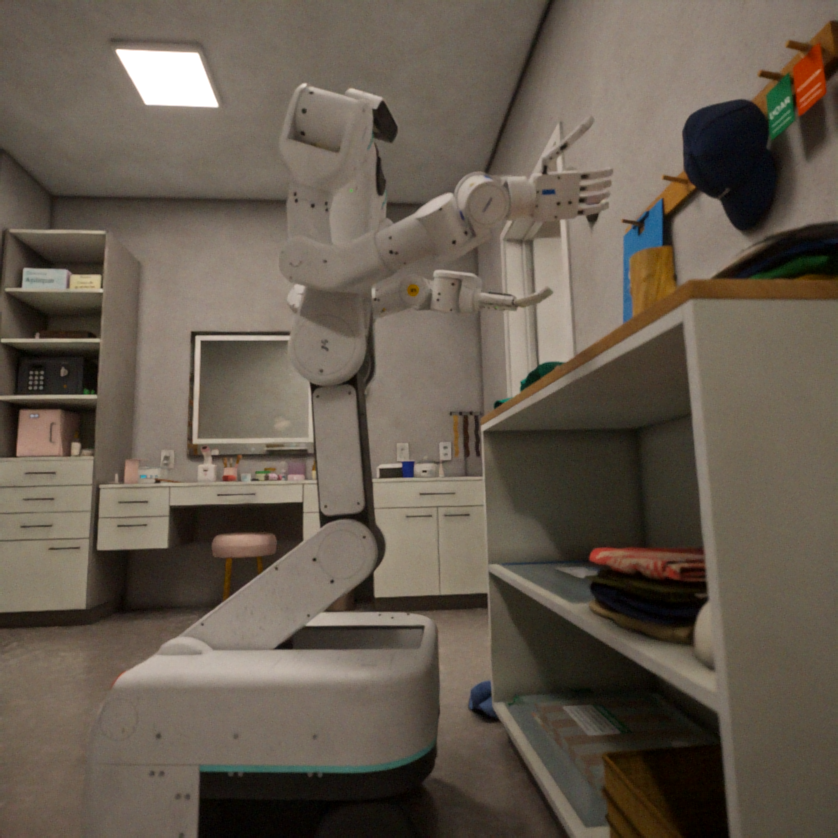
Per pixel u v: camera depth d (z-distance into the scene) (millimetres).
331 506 1165
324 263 1063
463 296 1360
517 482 1617
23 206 3533
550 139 2430
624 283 1711
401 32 2568
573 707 1378
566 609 962
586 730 1245
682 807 908
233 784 916
